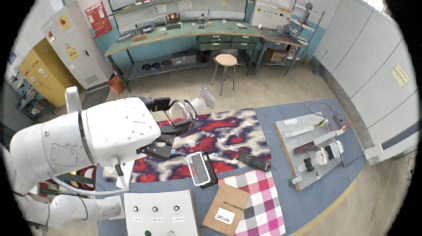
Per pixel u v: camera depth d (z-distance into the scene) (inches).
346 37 51.92
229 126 25.00
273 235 13.87
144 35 47.24
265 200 17.50
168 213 14.06
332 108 29.52
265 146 22.85
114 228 12.98
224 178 19.75
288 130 23.55
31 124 51.23
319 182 18.22
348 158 20.26
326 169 18.51
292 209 16.13
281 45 62.54
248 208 16.92
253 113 26.86
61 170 2.56
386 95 28.78
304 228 34.03
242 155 21.12
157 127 6.46
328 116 27.60
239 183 19.28
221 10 61.12
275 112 27.34
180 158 21.33
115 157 4.51
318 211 14.93
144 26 49.60
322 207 15.20
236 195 18.07
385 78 26.89
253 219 15.84
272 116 26.70
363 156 19.82
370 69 39.22
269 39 57.83
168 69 74.38
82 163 3.45
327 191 16.85
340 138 23.64
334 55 72.87
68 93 3.63
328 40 73.13
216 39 56.31
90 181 18.16
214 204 17.28
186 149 22.26
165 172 19.85
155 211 13.74
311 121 24.98
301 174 18.54
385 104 30.76
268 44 61.80
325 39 76.19
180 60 73.77
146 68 73.01
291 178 18.26
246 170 20.51
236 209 16.78
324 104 30.11
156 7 51.15
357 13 29.18
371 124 46.03
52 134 2.31
